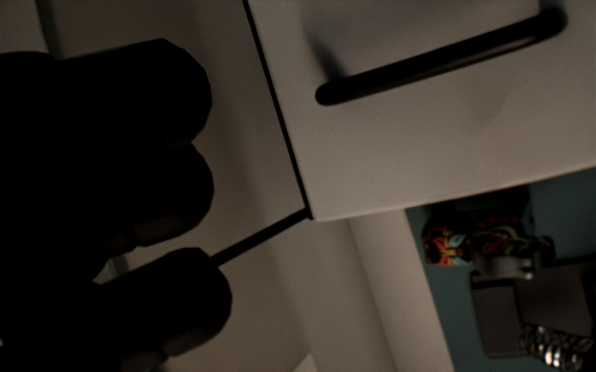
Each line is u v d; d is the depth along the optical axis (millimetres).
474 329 401
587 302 318
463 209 409
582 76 233
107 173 75
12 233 67
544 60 243
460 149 266
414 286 433
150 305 75
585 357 276
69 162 63
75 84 63
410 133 280
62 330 72
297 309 378
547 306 364
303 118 315
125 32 356
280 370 342
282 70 322
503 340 376
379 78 252
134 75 64
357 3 295
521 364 378
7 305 64
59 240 71
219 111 395
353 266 447
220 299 77
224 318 78
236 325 331
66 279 73
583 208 357
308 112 313
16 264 66
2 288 63
